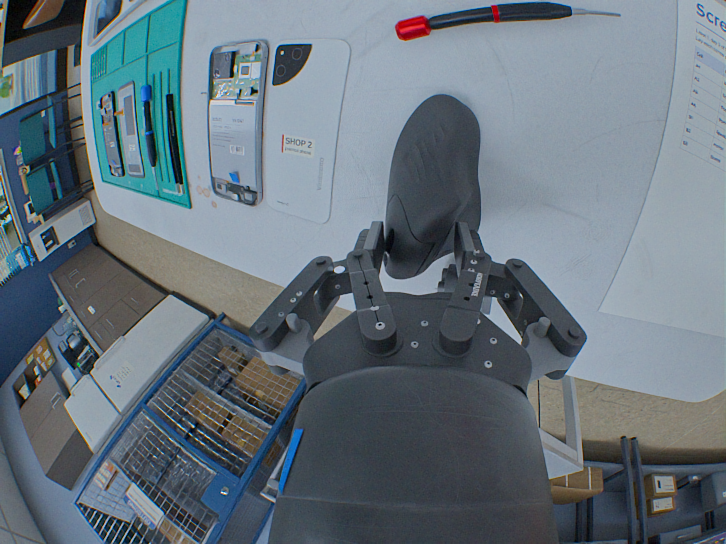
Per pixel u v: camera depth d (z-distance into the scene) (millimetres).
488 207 194
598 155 150
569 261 198
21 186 806
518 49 128
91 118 232
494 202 190
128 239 1802
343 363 91
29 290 1158
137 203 307
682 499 1423
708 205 133
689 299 177
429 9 125
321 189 218
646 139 131
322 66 159
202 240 301
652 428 1355
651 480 1283
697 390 226
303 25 143
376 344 90
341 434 50
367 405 54
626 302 200
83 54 150
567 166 161
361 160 198
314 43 149
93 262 1857
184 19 137
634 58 105
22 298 1047
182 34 147
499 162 174
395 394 55
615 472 1366
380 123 178
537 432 62
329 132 189
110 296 1628
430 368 61
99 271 1795
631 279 188
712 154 113
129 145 240
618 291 197
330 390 61
